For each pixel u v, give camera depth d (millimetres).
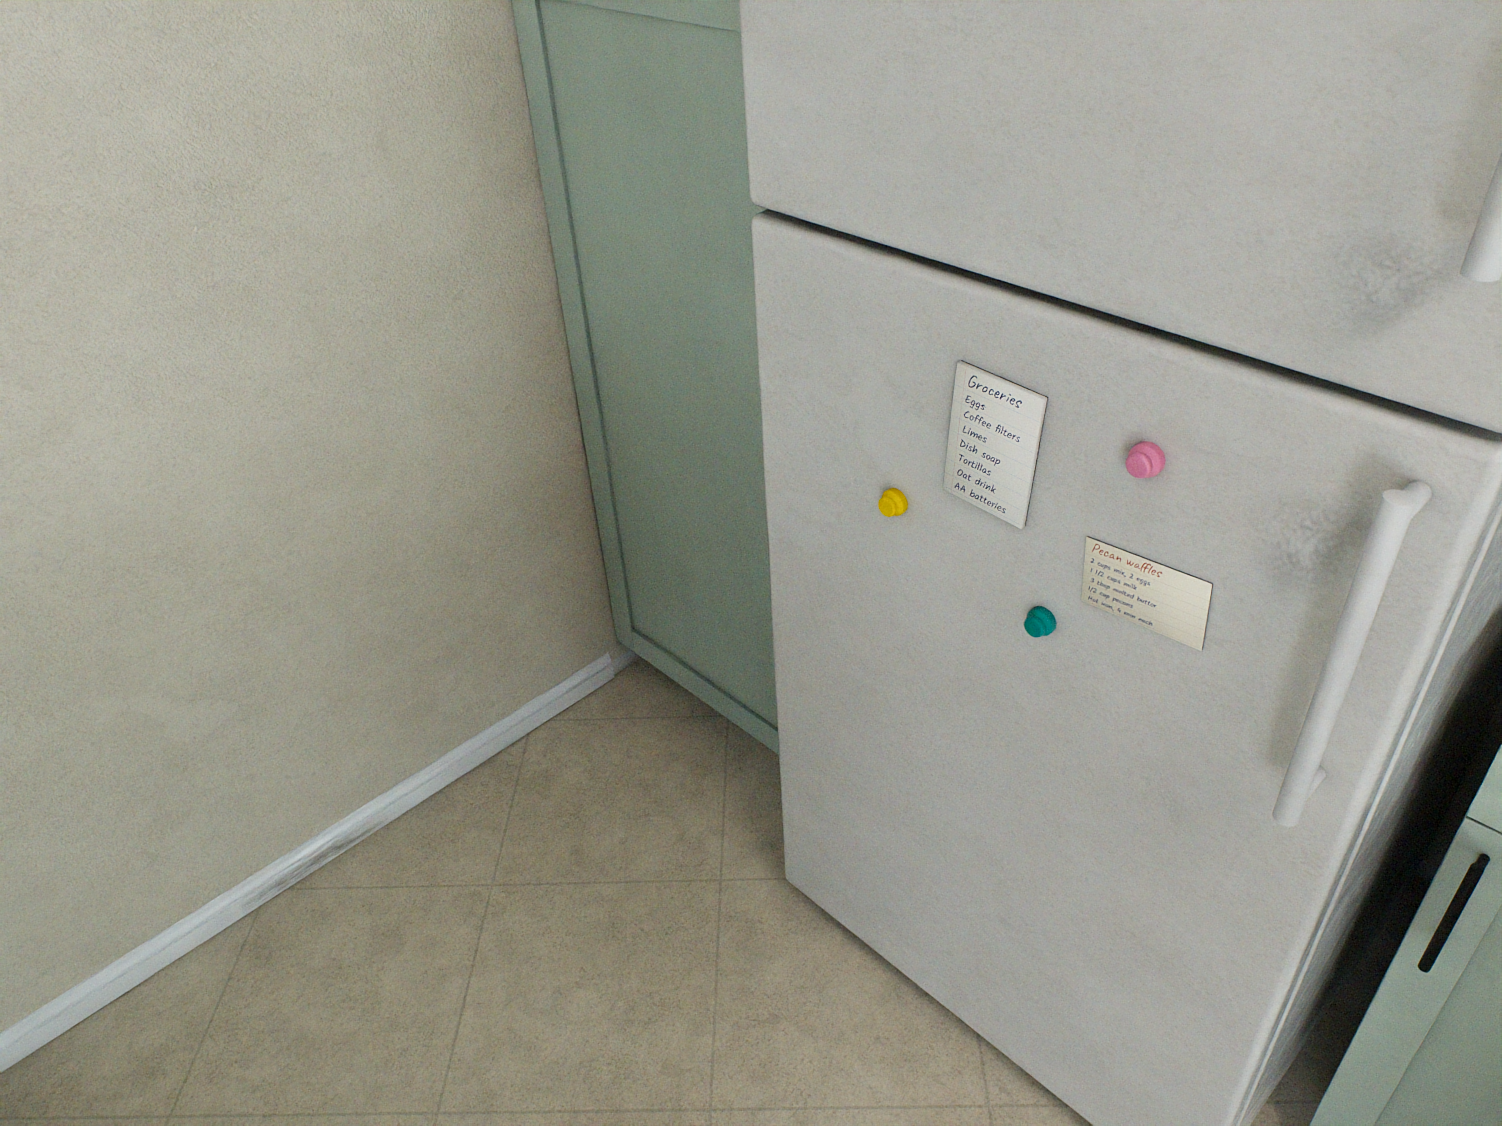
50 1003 1754
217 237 1467
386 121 1562
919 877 1580
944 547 1225
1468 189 711
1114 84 847
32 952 1700
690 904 1924
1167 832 1175
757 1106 1638
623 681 2383
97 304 1399
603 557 2206
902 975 1796
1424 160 721
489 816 2103
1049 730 1237
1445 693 1072
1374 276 775
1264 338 853
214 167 1430
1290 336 838
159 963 1861
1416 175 728
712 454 1776
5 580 1455
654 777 2161
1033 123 912
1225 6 766
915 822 1522
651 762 2192
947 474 1159
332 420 1690
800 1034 1724
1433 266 746
